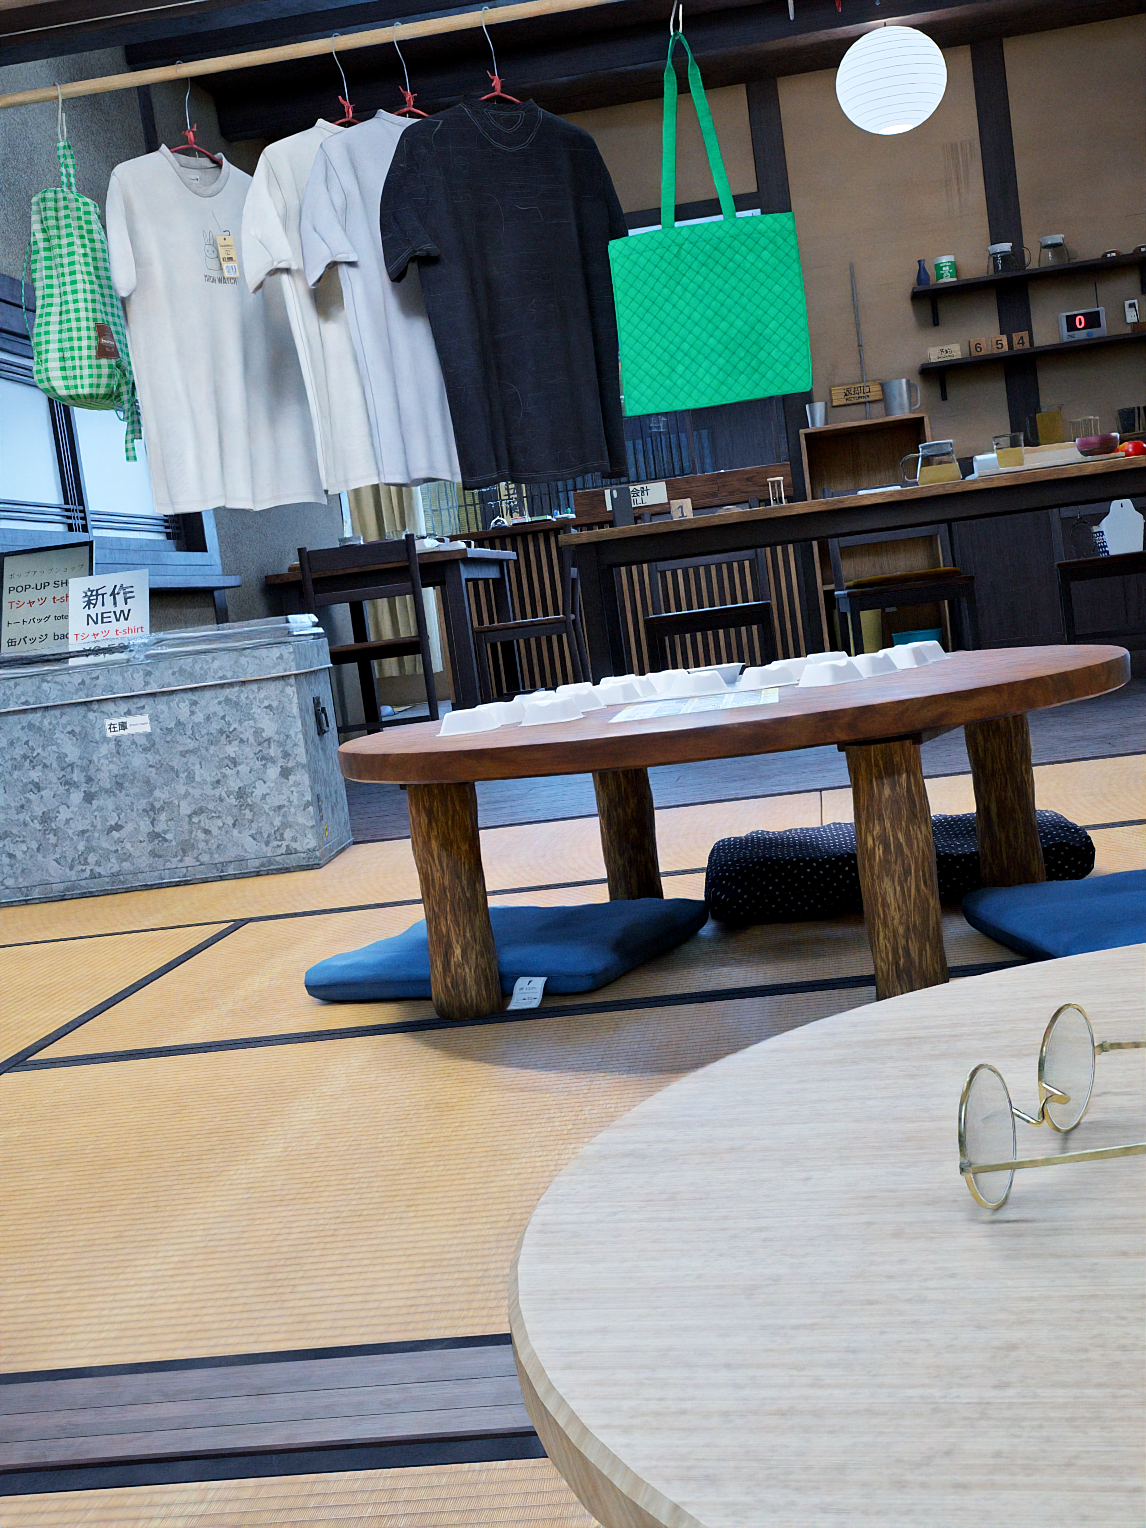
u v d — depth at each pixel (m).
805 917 2.502
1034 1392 0.379
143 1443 1.087
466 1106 1.758
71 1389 1.183
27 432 4.974
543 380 3.859
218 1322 1.279
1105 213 7.511
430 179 3.732
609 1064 1.846
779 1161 0.550
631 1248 0.493
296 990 2.459
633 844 2.573
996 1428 0.366
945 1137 0.552
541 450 3.879
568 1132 1.627
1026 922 2.061
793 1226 0.494
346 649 6.350
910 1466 0.355
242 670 3.696
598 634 5.270
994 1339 0.407
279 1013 2.320
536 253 3.849
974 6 6.554
